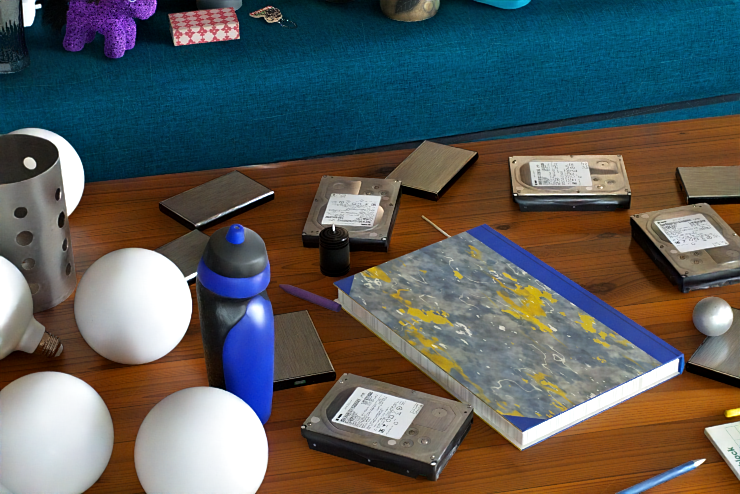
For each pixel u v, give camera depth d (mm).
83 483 1493
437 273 1823
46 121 2335
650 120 2683
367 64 2437
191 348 1751
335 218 1934
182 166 2439
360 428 1584
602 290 1834
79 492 1504
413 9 2490
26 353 1749
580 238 1933
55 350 1727
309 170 2091
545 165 2038
